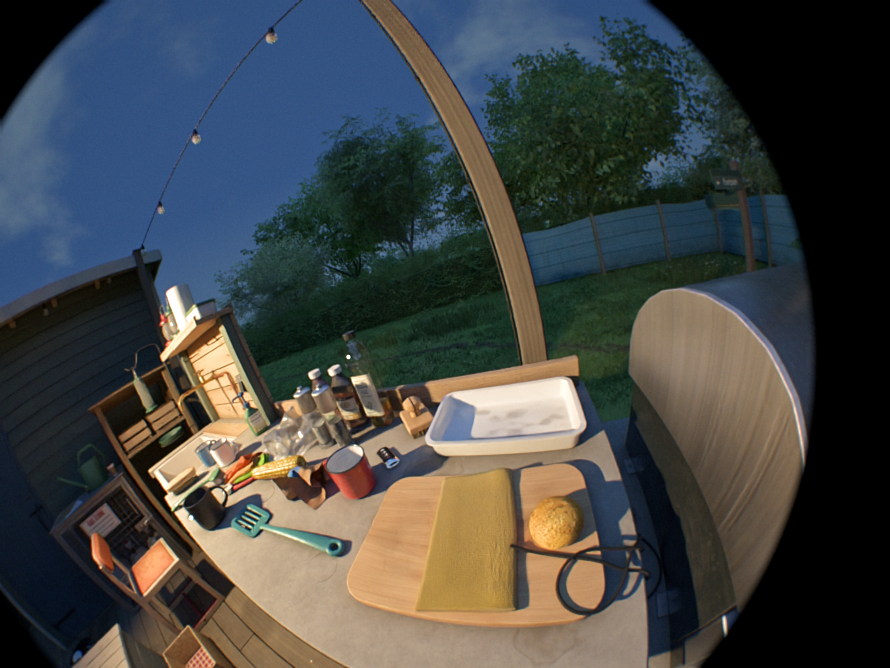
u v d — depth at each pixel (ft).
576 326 10.587
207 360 3.976
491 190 1.498
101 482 3.339
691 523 0.360
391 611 0.739
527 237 19.361
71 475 3.005
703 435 0.394
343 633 0.688
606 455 0.946
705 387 0.400
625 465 1.134
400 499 1.308
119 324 5.037
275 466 1.976
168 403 5.181
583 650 0.286
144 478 4.934
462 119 1.324
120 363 4.986
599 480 0.857
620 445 1.301
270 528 1.393
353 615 0.768
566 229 17.137
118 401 4.373
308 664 1.945
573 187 17.173
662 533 0.562
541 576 0.601
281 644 2.290
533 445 1.231
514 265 1.658
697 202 7.716
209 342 3.669
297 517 1.500
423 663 0.494
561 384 1.529
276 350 43.887
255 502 1.780
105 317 4.637
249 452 2.734
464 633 0.562
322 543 1.179
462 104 1.260
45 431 2.608
